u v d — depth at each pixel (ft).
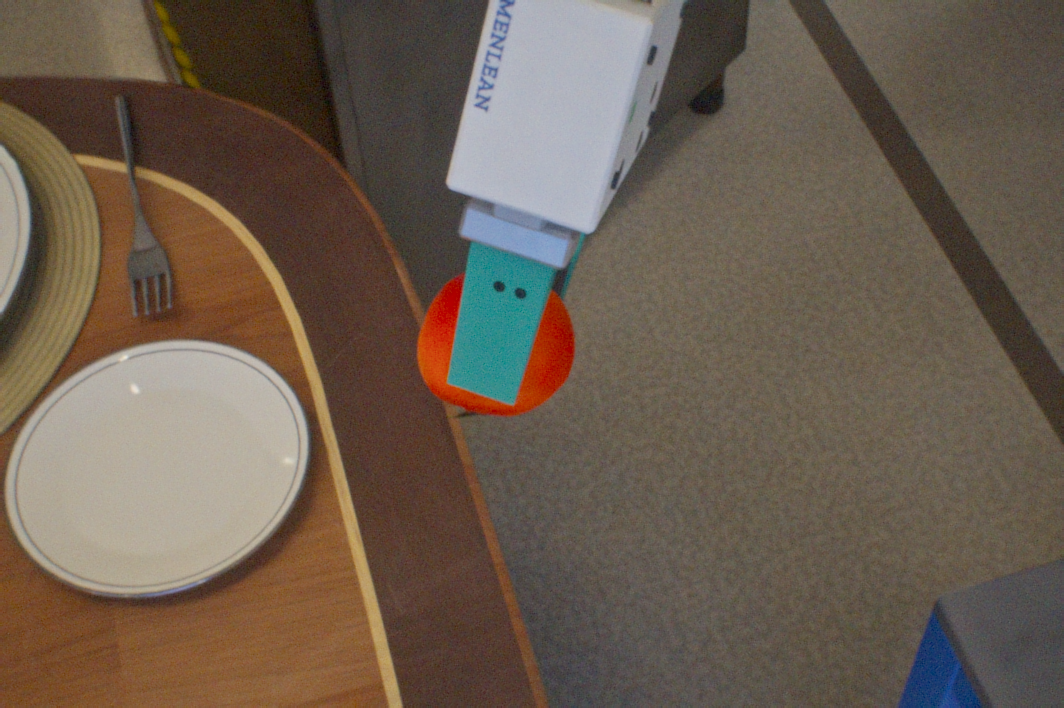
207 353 2.752
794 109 6.737
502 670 2.386
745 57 6.965
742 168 6.517
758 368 5.837
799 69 6.901
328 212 3.025
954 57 6.917
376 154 4.668
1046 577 2.829
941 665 2.874
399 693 2.367
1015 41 6.971
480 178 1.479
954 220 6.286
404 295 2.881
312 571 2.510
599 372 5.851
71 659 2.424
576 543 5.376
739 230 6.291
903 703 3.142
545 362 1.688
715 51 6.290
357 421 2.699
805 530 5.378
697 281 6.124
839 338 5.916
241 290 2.903
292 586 2.493
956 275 6.098
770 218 6.328
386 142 4.680
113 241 2.995
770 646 5.099
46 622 2.467
